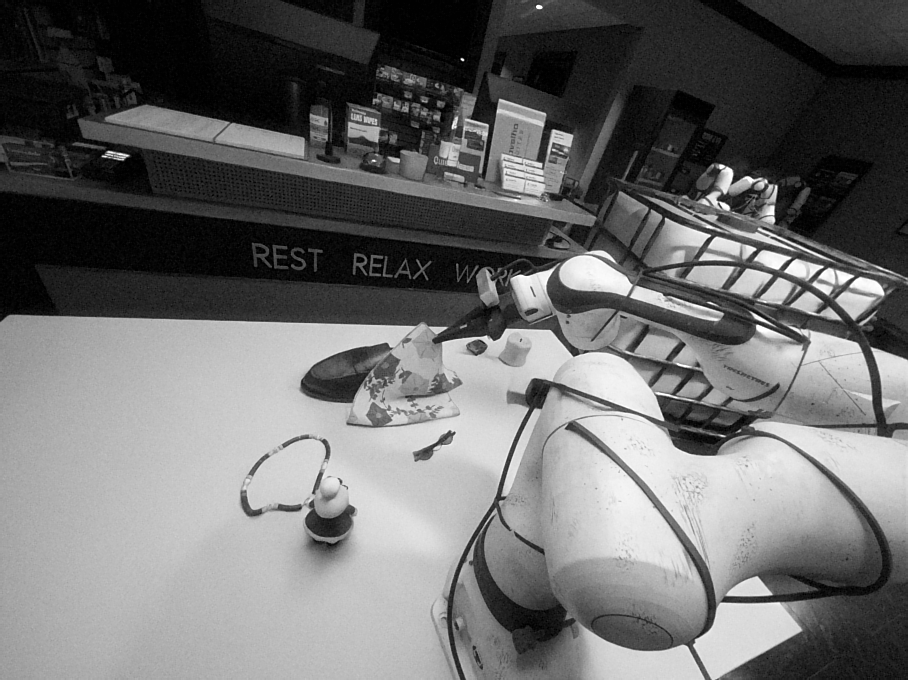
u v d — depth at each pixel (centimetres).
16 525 42.9
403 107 343.0
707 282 152.2
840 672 127.5
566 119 154.0
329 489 40.5
